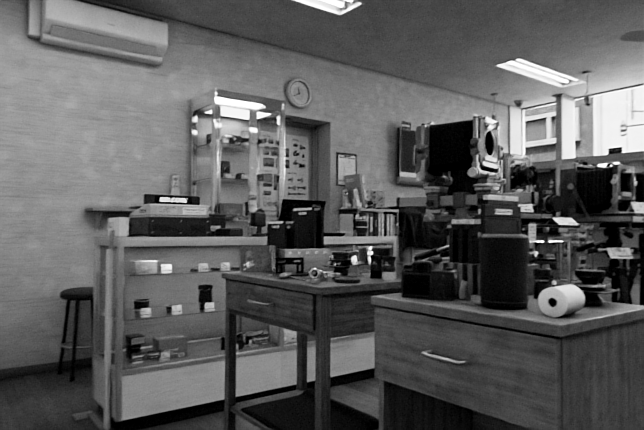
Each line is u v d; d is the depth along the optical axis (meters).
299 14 3.921
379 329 1.235
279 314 1.609
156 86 3.950
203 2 3.724
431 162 1.792
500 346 0.973
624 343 1.036
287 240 1.975
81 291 3.334
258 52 4.489
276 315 1.623
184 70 4.085
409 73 5.373
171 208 2.640
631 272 2.534
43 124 3.485
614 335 1.010
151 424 2.523
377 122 5.318
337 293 1.468
